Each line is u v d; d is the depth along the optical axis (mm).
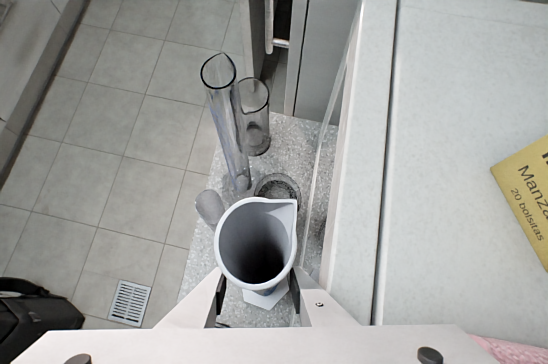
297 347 81
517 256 183
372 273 182
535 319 173
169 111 1564
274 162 494
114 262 1339
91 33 1710
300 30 384
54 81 1615
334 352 79
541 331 171
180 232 1380
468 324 172
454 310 174
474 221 190
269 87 1609
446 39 231
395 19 251
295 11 360
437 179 198
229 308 428
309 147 502
